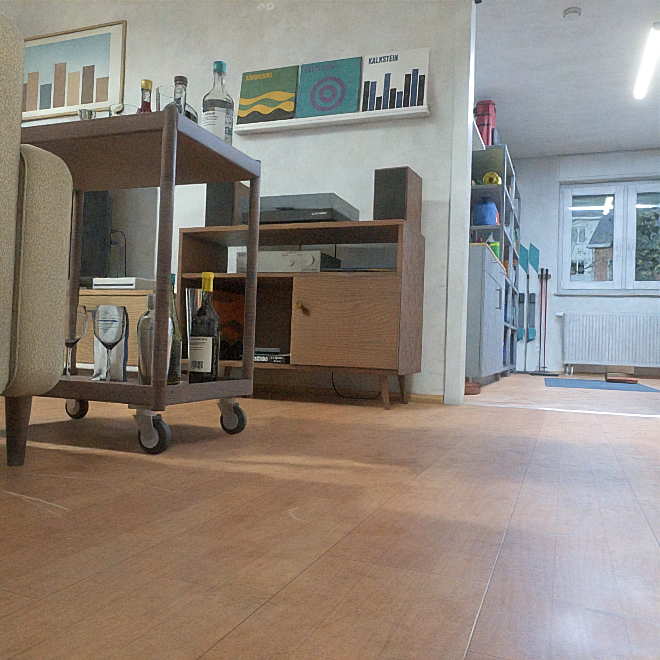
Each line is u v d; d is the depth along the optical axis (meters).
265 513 0.897
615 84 5.147
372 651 0.503
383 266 2.880
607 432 1.967
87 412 1.997
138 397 1.302
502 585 0.655
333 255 2.971
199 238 2.852
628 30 4.283
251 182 1.666
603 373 6.801
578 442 1.723
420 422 2.052
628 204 6.877
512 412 2.495
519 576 0.683
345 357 2.416
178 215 3.293
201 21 3.289
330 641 0.518
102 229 3.128
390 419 2.105
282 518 0.874
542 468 1.320
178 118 1.317
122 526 0.811
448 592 0.631
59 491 0.980
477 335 3.747
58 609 0.559
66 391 1.370
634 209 6.853
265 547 0.748
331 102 2.962
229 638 0.516
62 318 1.174
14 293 1.095
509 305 5.861
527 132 6.351
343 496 1.014
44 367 1.134
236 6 3.215
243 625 0.541
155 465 1.206
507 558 0.740
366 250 2.913
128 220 3.408
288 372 3.031
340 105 2.942
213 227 2.668
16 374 1.096
